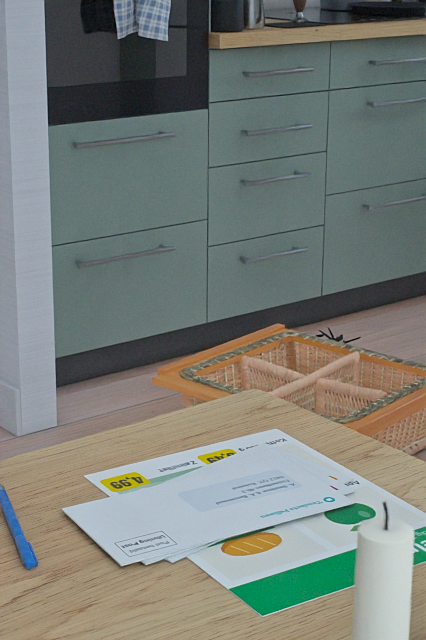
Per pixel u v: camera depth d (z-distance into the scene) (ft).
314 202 12.550
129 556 3.239
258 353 10.467
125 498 3.559
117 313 11.358
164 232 11.469
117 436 4.027
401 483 3.714
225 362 10.151
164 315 11.703
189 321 11.910
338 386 9.713
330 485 3.664
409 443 9.844
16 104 9.541
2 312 10.187
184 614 3.011
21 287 9.961
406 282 13.948
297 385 9.698
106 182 10.942
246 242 12.117
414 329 13.035
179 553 3.279
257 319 12.678
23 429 10.301
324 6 13.854
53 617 2.993
